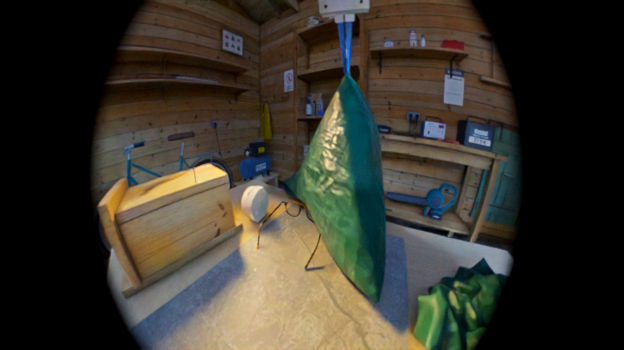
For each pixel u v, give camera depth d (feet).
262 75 7.096
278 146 7.556
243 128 7.188
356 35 4.288
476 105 2.716
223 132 5.957
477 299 0.376
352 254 0.631
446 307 0.362
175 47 3.431
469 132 2.346
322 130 1.012
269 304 0.614
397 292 0.628
